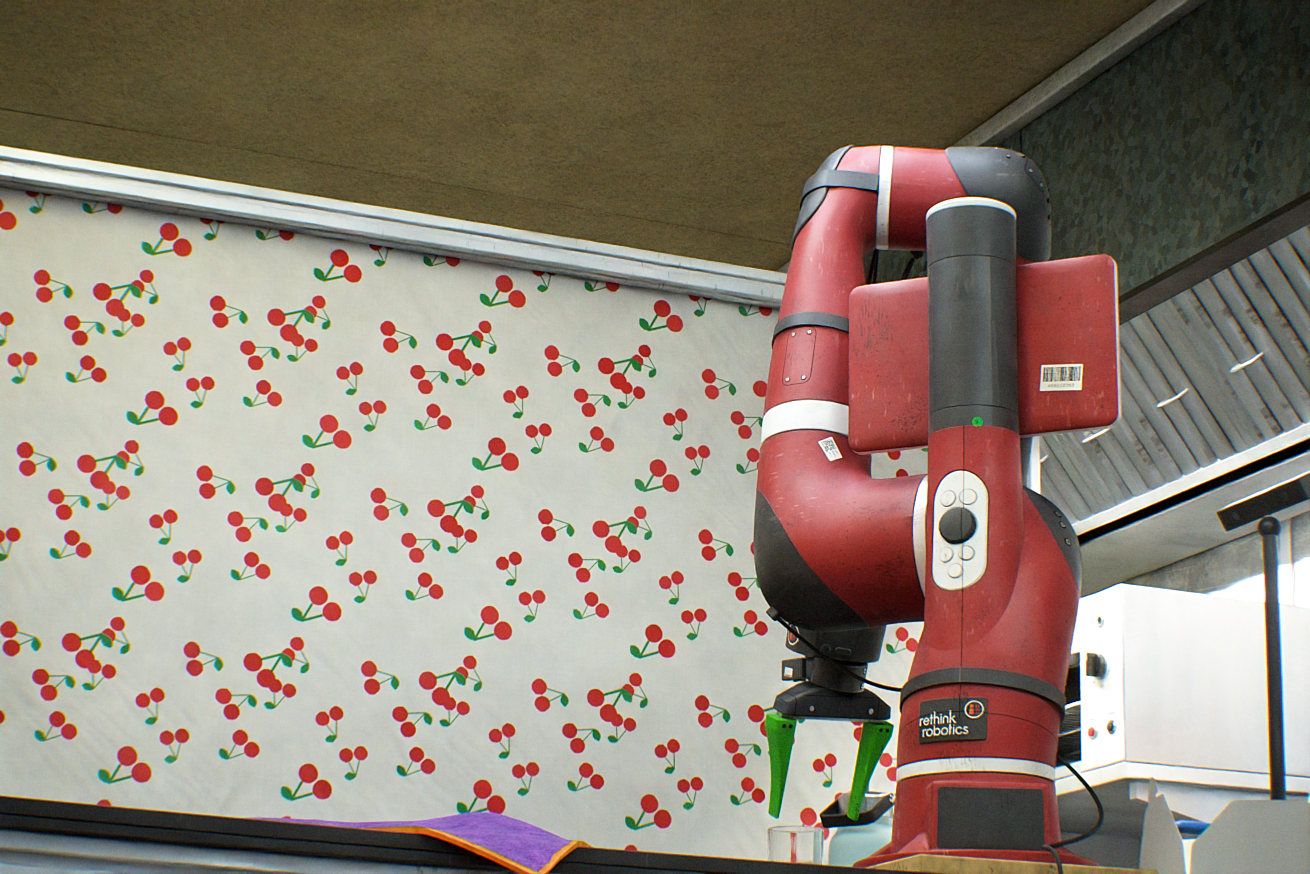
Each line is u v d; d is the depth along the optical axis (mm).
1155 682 4761
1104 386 2321
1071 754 5391
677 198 4673
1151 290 3836
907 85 4183
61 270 3282
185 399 3301
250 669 3242
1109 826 5267
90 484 3225
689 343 3596
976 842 2163
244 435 3319
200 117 4366
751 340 3634
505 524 3423
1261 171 3594
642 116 4328
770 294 3619
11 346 3232
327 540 3325
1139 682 4747
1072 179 4074
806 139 4404
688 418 3566
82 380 3256
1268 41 3618
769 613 2443
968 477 2289
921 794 2204
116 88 4256
